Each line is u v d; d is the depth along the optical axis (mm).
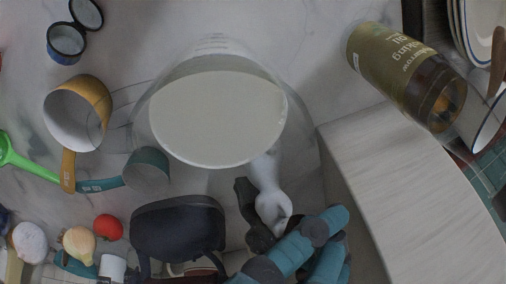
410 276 105
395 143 193
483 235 88
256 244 216
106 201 297
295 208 372
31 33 121
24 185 250
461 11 119
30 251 273
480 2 114
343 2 161
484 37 146
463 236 100
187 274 337
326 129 241
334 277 89
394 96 128
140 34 159
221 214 319
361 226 166
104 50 159
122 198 295
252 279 83
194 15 157
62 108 173
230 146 159
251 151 166
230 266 435
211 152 161
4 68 128
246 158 170
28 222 323
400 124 206
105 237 293
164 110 132
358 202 168
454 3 122
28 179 243
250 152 166
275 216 173
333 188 254
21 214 313
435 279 93
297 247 97
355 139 216
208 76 122
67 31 132
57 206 297
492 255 72
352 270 253
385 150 192
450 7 133
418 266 107
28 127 185
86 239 318
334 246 109
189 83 123
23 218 325
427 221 127
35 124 186
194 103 132
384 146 196
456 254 95
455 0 118
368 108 240
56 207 299
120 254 449
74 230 311
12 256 330
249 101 137
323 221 107
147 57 173
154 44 167
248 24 169
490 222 90
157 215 287
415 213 138
